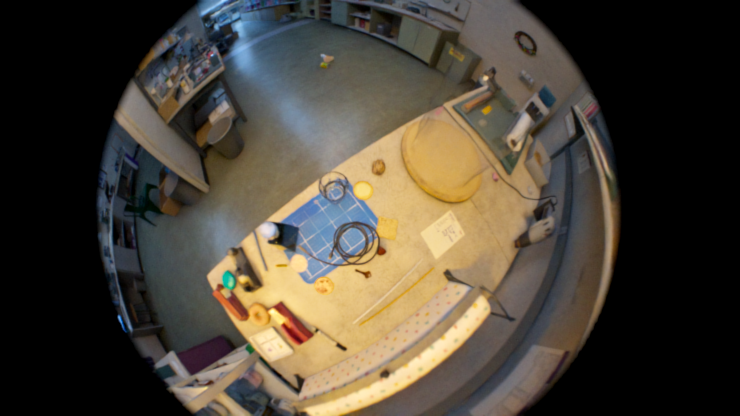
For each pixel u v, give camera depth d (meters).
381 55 2.179
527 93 1.311
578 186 0.325
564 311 0.144
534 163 0.648
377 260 0.584
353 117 1.782
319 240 0.588
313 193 0.627
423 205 0.635
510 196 0.672
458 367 0.361
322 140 1.696
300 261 0.566
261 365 0.477
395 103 1.869
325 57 1.985
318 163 1.635
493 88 0.685
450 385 0.298
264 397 0.386
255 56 2.216
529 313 0.270
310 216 0.605
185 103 0.823
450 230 0.618
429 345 0.335
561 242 0.309
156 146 0.606
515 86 1.439
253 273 0.535
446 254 0.597
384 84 1.955
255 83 1.942
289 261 0.569
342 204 0.620
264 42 2.427
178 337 0.958
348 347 0.504
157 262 1.215
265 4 2.612
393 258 0.588
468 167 0.642
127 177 1.240
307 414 0.350
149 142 0.502
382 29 2.137
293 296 0.541
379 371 0.316
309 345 0.498
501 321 0.401
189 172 1.149
